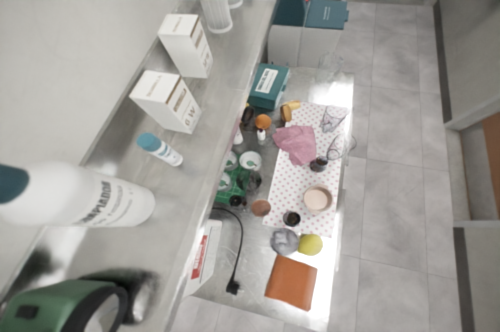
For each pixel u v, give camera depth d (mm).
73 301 237
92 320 260
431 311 1302
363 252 1454
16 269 292
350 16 2392
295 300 640
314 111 911
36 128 283
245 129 902
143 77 321
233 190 797
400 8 2386
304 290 649
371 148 1749
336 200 758
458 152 1684
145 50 443
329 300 644
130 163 389
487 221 1253
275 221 744
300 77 992
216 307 1388
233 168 794
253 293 665
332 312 1334
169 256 321
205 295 672
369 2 2462
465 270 1315
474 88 1566
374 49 2173
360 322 1305
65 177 205
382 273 1398
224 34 508
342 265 1432
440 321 1280
